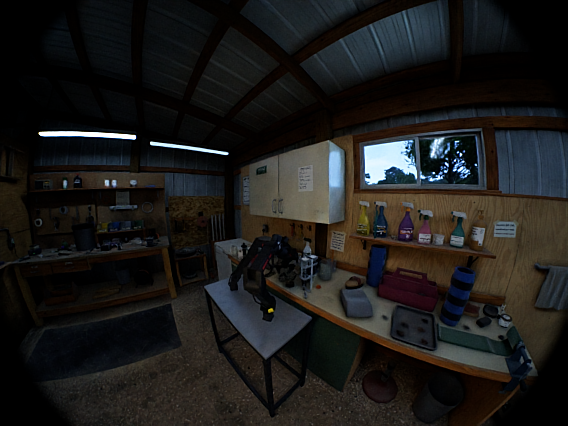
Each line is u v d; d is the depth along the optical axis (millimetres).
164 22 506
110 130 1117
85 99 937
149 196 2047
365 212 1054
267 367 525
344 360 695
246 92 1361
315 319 854
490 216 522
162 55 780
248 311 821
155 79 1027
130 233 1857
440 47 477
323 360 809
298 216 1278
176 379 766
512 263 402
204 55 842
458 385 369
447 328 454
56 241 1019
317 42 730
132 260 1994
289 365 1045
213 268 3034
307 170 1173
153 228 1998
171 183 2433
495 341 259
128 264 1946
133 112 1487
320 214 1117
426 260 828
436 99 712
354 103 1224
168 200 2376
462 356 295
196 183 2780
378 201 1073
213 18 566
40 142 753
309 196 1180
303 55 857
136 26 439
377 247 1034
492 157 531
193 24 589
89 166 1403
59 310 717
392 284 876
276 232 1989
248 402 698
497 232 489
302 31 681
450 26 300
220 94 1385
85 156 1352
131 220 1864
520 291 332
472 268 598
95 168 1476
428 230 732
